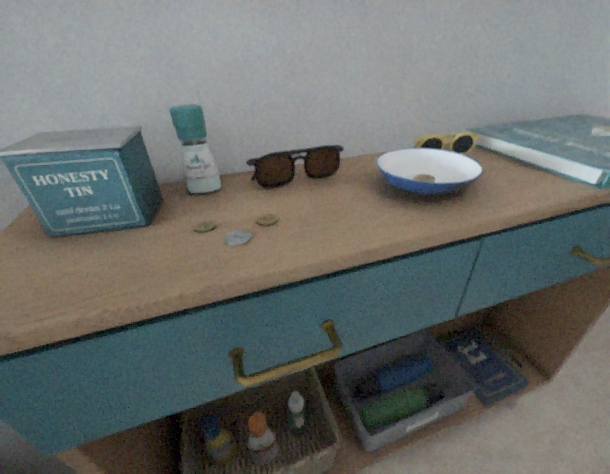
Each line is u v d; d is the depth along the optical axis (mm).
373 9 415
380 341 381
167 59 366
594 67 606
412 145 555
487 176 415
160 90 380
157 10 340
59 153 264
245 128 439
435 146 470
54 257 275
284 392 756
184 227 316
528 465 806
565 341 755
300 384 763
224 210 346
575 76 602
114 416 288
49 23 317
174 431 659
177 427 686
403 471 800
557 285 745
